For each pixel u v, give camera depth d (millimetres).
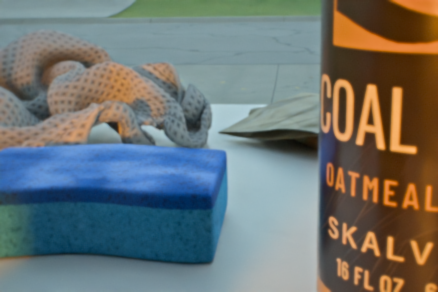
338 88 191
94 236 278
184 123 425
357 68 183
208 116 446
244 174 382
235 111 536
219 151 320
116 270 268
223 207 304
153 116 430
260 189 357
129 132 403
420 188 179
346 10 184
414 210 181
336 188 197
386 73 177
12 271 269
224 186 308
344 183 194
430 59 171
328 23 193
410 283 186
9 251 279
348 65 186
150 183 277
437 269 183
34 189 275
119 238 276
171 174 287
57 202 276
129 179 282
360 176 188
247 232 302
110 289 253
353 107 186
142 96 431
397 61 175
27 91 470
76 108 435
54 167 300
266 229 305
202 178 282
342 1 184
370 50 179
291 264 270
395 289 188
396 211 183
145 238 272
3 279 262
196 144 429
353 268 196
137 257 276
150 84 434
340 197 196
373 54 179
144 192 269
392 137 180
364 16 179
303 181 368
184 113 446
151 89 431
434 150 176
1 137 390
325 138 201
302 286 252
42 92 469
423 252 183
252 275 262
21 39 482
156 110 430
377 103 181
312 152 421
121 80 445
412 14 171
